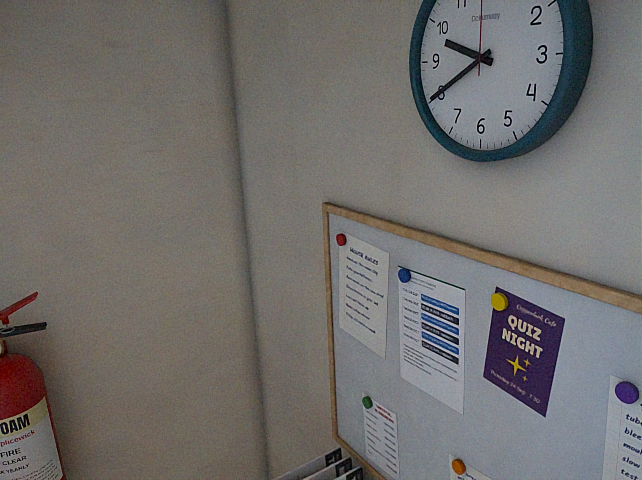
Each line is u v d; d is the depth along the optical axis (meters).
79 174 1.172
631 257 0.574
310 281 1.185
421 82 0.746
